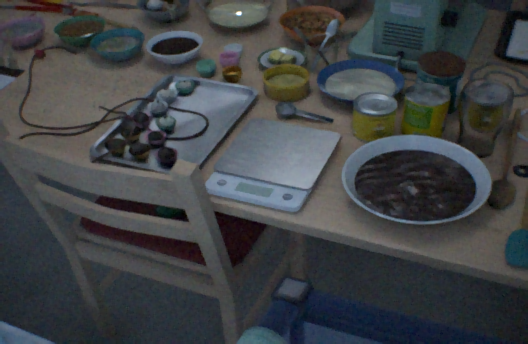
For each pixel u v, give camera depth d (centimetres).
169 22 160.9
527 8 247.1
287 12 150.3
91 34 149.3
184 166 101.0
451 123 125.3
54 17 167.7
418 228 105.4
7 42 152.8
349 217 108.1
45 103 137.7
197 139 125.4
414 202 107.1
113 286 189.2
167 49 144.2
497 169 114.9
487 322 172.4
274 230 146.5
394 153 116.8
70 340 175.3
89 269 155.5
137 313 181.5
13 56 153.8
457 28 146.0
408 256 102.9
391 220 104.1
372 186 110.5
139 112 132.2
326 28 146.0
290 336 108.3
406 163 114.5
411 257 102.8
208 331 175.9
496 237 102.9
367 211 108.9
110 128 126.6
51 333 177.2
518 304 176.0
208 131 127.0
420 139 116.9
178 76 139.1
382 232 105.2
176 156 119.6
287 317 96.1
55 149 125.7
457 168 113.2
